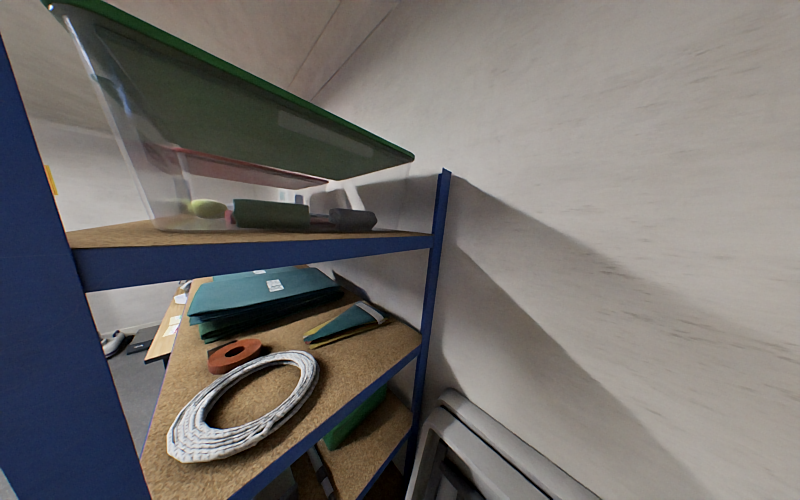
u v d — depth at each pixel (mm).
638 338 231
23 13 562
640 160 216
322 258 200
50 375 97
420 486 388
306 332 407
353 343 410
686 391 210
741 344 184
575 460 287
